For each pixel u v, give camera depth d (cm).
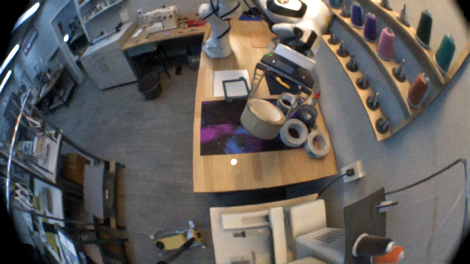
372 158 46.8
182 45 213.7
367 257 18.5
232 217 64.6
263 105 41.4
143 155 152.7
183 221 127.0
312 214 57.8
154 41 135.8
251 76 91.8
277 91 87.7
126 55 142.0
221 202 139.7
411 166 25.4
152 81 187.9
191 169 151.9
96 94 187.1
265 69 37.6
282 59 35.5
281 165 68.9
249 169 67.3
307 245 40.5
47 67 89.6
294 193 128.8
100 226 100.5
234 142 72.3
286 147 72.9
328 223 72.7
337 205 67.6
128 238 105.2
